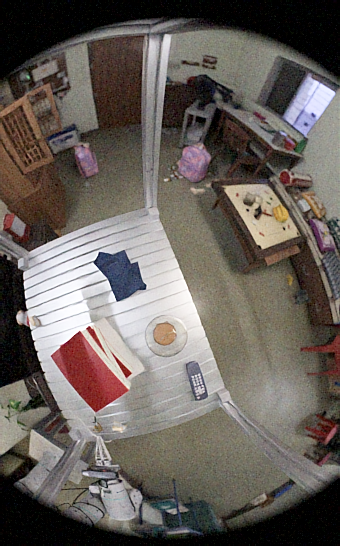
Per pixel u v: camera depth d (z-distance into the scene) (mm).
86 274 536
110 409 422
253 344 1356
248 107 1537
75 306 503
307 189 1467
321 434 754
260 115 1415
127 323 510
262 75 792
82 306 506
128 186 1661
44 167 934
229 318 1399
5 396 397
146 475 846
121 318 512
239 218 1113
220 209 1698
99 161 1753
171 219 1592
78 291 528
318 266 1227
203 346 515
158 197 1653
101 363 344
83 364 337
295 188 1407
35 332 455
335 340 1022
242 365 1296
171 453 984
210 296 1433
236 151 1391
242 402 1195
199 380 464
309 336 1430
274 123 1365
